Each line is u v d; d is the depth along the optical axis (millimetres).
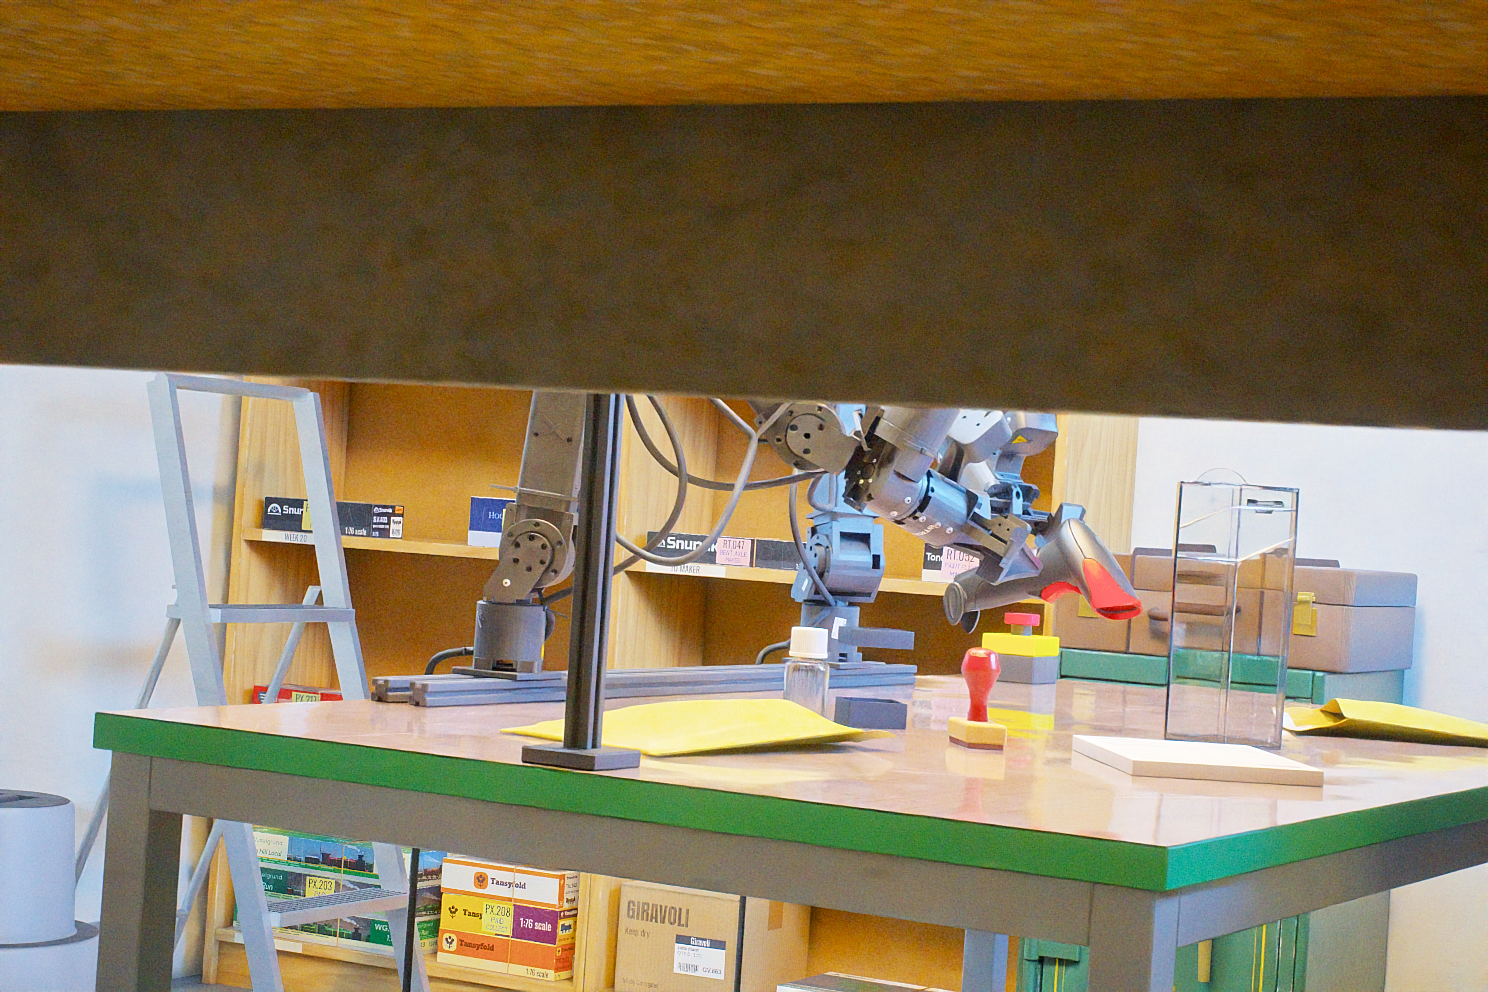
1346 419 344
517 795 1898
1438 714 2737
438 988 4852
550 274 399
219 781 2040
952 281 370
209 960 5072
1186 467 4541
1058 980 4167
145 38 361
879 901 1771
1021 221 365
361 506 4975
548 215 400
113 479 4888
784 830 1795
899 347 373
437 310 408
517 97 392
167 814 2091
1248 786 2105
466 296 406
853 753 2160
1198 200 354
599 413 1918
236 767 2033
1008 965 4650
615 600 4694
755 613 4899
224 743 2026
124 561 4924
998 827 1721
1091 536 2582
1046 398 363
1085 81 345
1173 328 355
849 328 376
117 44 368
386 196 414
